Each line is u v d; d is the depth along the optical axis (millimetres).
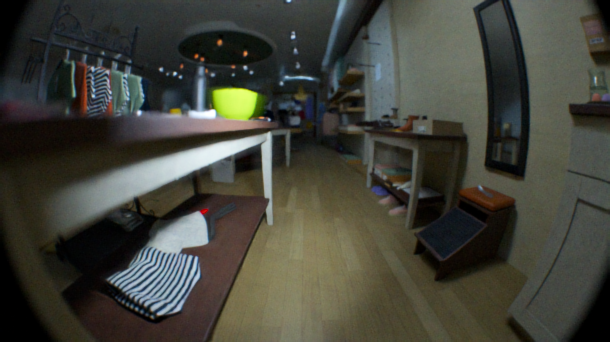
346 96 3770
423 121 1288
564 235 186
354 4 3057
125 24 2236
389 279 811
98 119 113
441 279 722
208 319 363
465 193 895
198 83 719
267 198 1385
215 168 2504
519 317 227
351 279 845
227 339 450
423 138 1153
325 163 3955
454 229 817
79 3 877
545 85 452
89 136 103
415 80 1931
